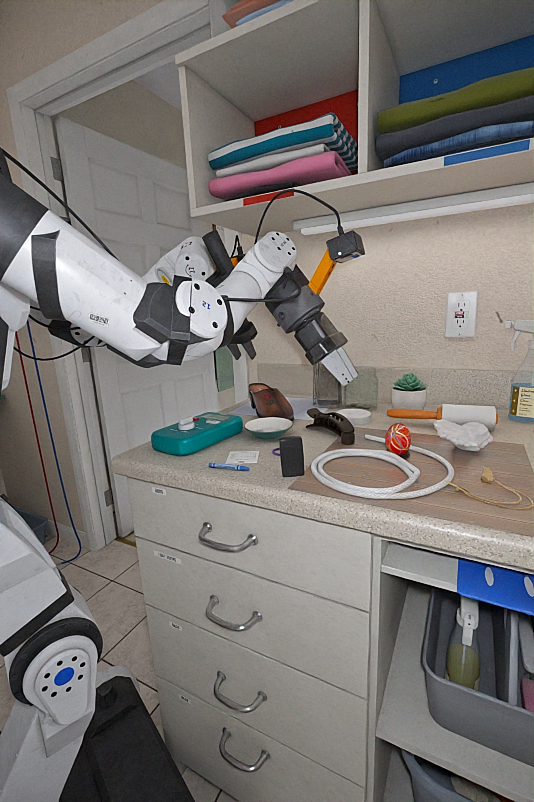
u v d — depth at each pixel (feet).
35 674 1.951
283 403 3.090
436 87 2.800
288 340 3.867
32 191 5.100
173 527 2.406
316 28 2.359
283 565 2.054
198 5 3.483
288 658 2.197
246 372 4.143
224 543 2.226
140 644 4.542
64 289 1.260
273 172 2.658
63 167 5.339
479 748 1.995
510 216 2.795
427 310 3.201
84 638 2.104
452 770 1.942
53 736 2.073
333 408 3.368
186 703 2.794
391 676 2.408
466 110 2.082
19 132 4.946
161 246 6.938
